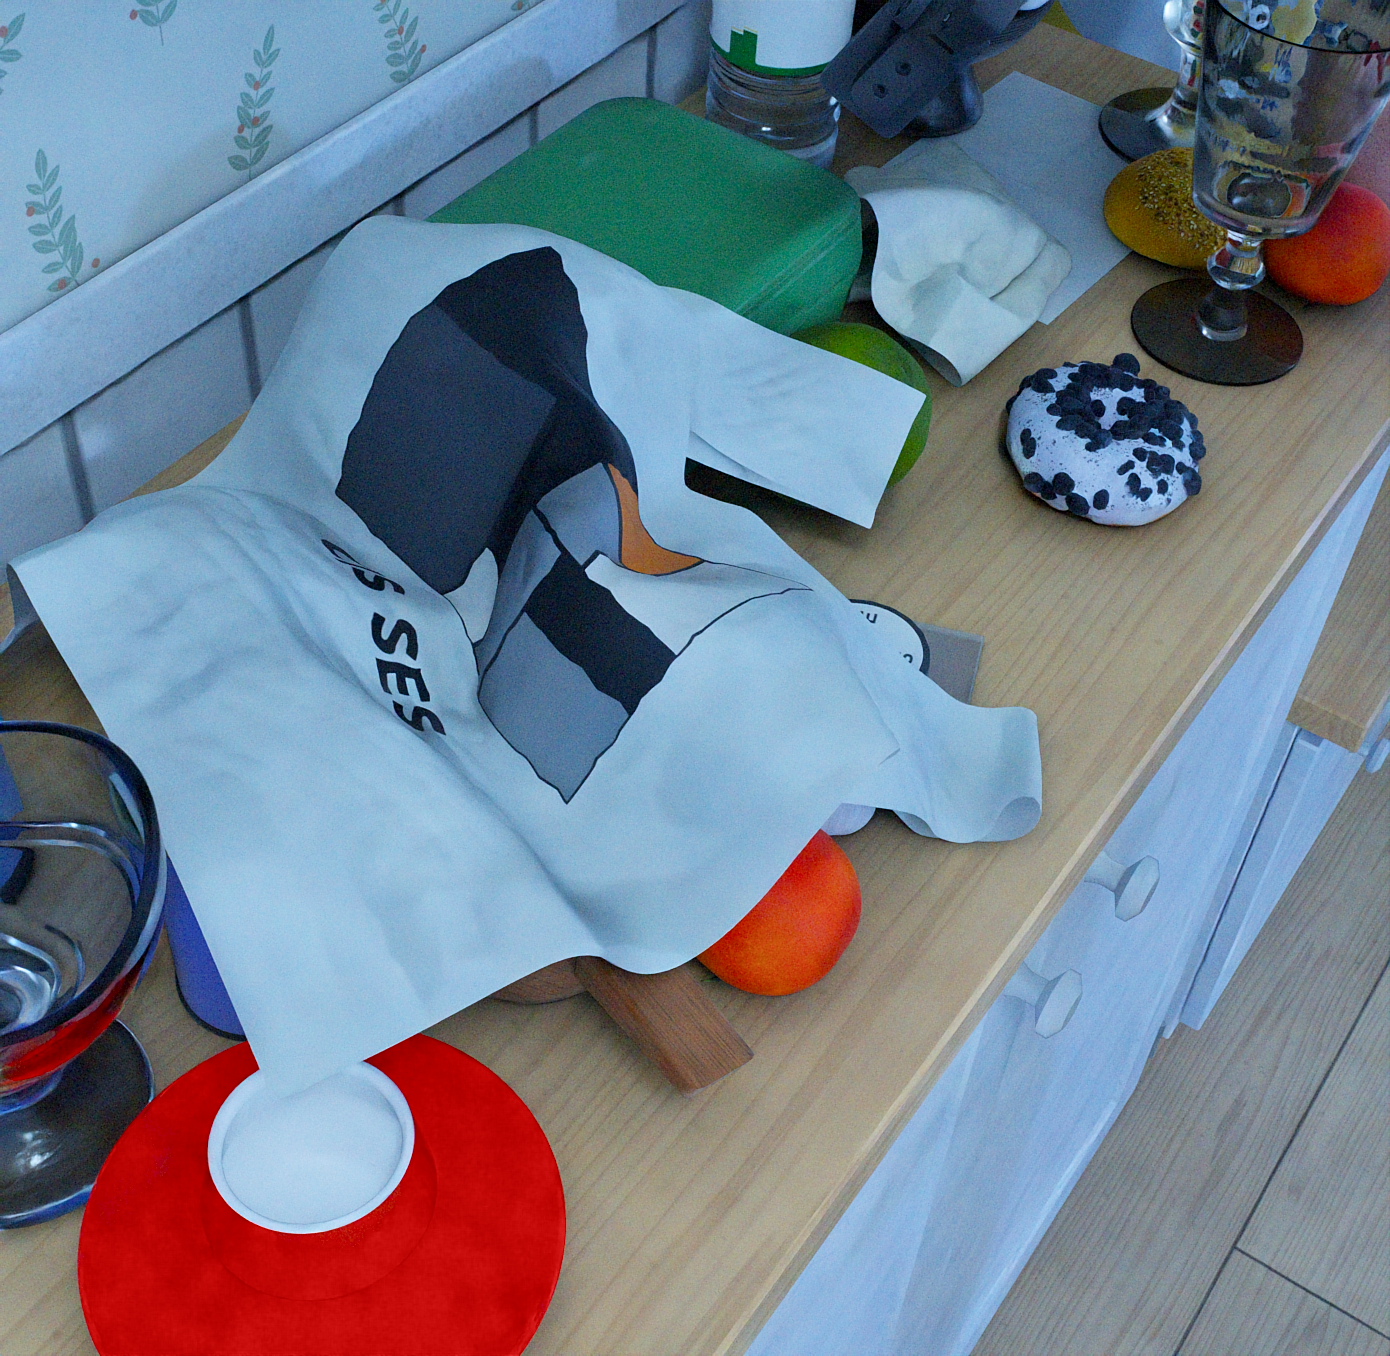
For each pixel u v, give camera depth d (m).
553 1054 0.605
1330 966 1.749
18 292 0.693
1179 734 0.738
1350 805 1.879
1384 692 1.325
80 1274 0.530
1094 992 1.105
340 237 0.833
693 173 0.807
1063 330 0.874
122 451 0.778
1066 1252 1.544
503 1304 0.535
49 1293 0.543
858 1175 0.594
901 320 0.824
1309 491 0.809
